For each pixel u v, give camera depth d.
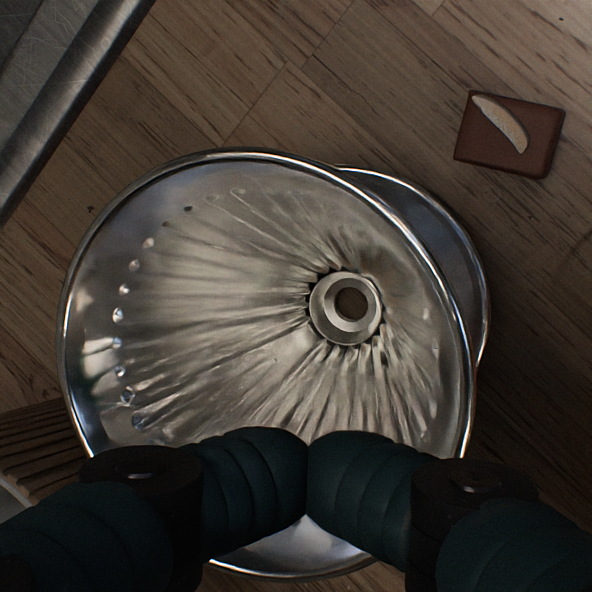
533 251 0.298
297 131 0.319
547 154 0.279
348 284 0.319
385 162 0.310
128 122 0.342
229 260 0.279
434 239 0.300
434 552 0.112
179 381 0.280
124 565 0.101
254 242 0.275
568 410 0.305
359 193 0.214
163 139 0.338
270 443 0.128
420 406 0.247
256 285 0.297
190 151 0.335
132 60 0.336
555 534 0.101
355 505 0.122
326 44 0.309
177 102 0.333
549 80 0.286
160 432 0.271
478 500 0.111
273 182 0.232
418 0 0.295
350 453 0.127
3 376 0.388
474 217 0.303
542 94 0.287
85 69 0.339
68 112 0.346
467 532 0.106
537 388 0.307
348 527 0.124
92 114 0.347
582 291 0.295
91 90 0.343
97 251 0.247
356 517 0.123
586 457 0.306
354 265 0.298
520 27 0.285
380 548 0.121
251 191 0.242
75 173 0.355
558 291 0.298
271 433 0.131
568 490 0.311
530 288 0.301
